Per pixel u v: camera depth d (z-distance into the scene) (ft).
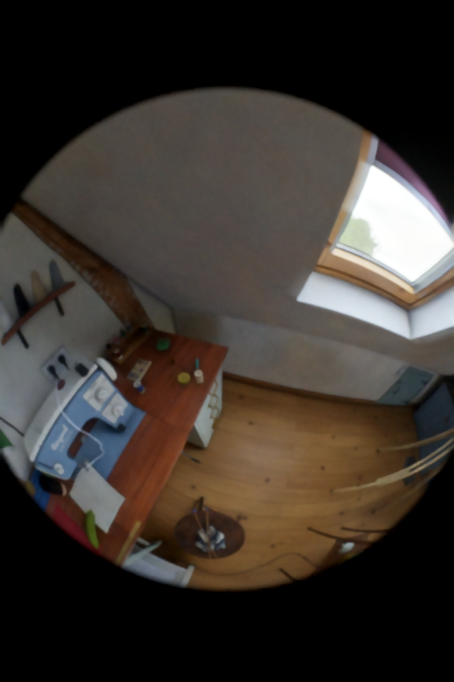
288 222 0.757
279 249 1.051
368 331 1.840
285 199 0.588
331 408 3.842
